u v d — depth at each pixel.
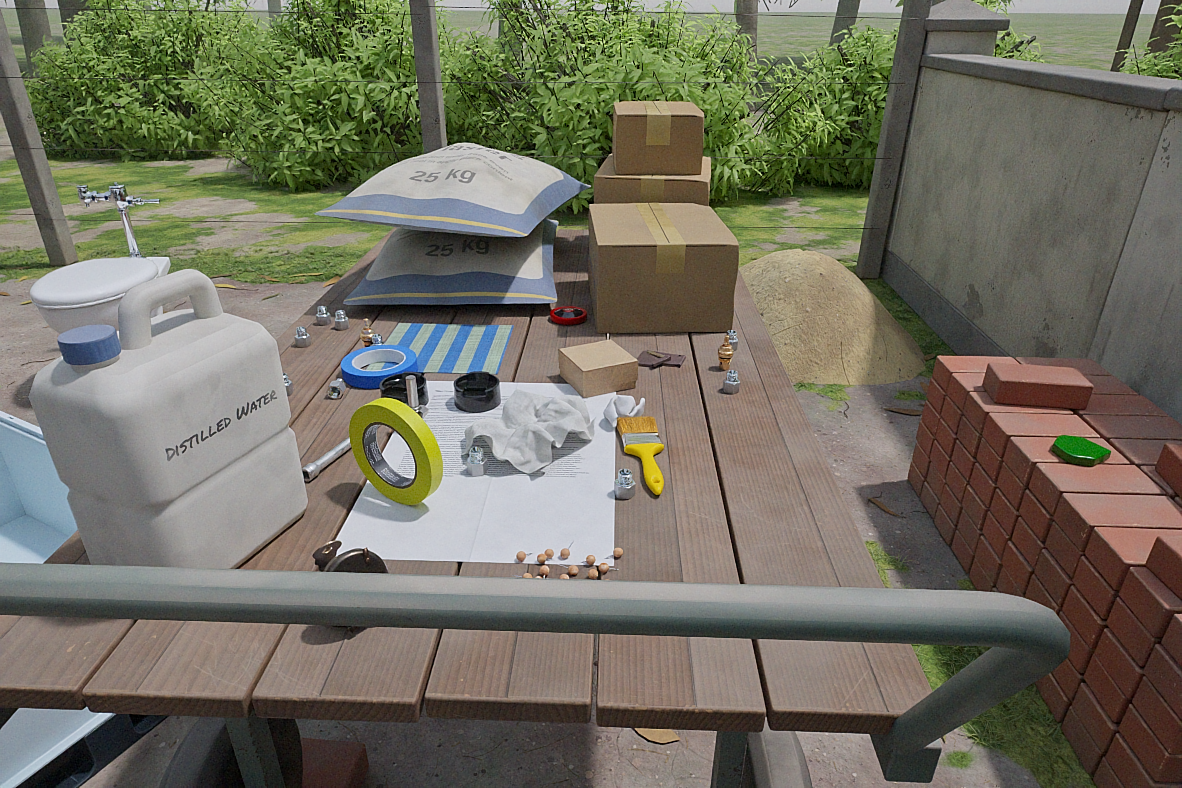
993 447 1.753
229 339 0.713
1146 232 2.009
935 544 1.991
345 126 5.665
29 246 4.471
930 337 3.235
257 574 0.407
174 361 0.663
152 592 0.401
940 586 1.845
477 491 0.891
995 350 2.768
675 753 1.427
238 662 0.658
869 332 2.922
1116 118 2.133
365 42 6.004
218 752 1.002
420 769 1.395
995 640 0.388
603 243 1.258
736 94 4.857
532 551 0.793
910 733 0.583
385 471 0.873
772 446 0.988
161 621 0.701
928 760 0.624
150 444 0.640
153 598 0.400
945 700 0.521
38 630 0.691
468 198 1.348
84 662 0.657
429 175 1.413
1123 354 2.089
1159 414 1.780
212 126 7.098
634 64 4.704
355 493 0.891
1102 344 2.179
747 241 4.648
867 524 2.068
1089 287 2.238
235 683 0.637
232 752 1.018
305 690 0.630
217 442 0.706
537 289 1.418
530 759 1.414
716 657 0.665
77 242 4.551
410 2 3.448
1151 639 1.237
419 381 1.095
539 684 0.637
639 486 0.903
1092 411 1.788
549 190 1.537
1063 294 2.367
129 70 6.899
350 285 1.558
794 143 5.444
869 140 5.681
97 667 0.658
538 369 1.195
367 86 5.747
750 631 0.392
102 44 6.960
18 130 3.774
